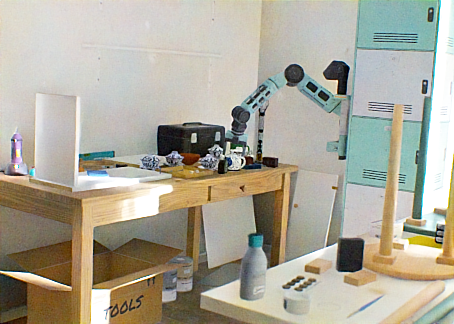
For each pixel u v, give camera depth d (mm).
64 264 3268
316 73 4431
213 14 4241
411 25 2796
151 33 3817
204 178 3170
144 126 3870
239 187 3416
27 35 3147
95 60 3508
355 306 1516
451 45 2900
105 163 3374
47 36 3241
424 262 1832
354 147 2988
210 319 3437
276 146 4667
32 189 2715
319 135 4454
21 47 3129
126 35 3663
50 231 3411
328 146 3400
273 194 4713
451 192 1802
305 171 4521
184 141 3754
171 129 3794
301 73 3375
